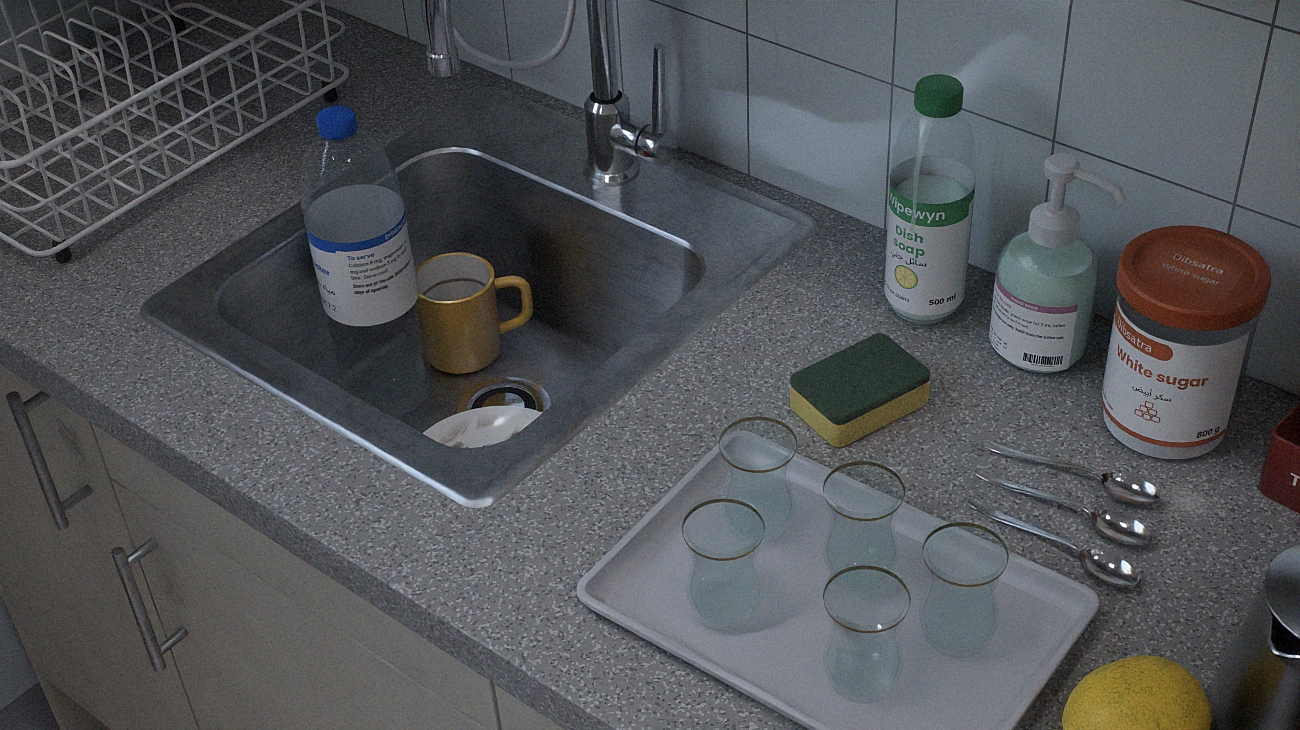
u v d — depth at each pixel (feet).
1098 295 4.595
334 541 4.133
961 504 4.123
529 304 5.440
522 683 3.841
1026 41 4.298
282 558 4.696
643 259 5.124
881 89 4.694
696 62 5.105
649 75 5.270
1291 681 3.310
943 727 3.611
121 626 5.976
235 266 4.991
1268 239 4.156
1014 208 4.619
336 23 6.080
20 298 4.938
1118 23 4.098
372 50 5.922
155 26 5.971
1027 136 4.458
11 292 4.962
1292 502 4.032
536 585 3.992
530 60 5.602
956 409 4.380
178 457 4.429
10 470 5.826
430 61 4.431
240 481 4.310
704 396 4.467
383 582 4.029
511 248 5.517
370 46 5.943
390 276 4.966
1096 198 4.424
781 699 3.688
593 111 5.069
